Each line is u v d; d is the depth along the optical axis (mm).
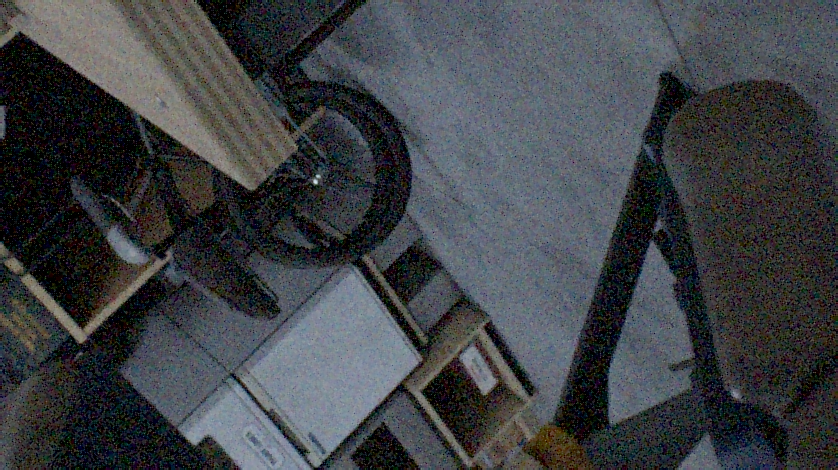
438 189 4164
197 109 753
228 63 755
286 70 3352
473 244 4304
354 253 3864
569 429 2103
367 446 4743
